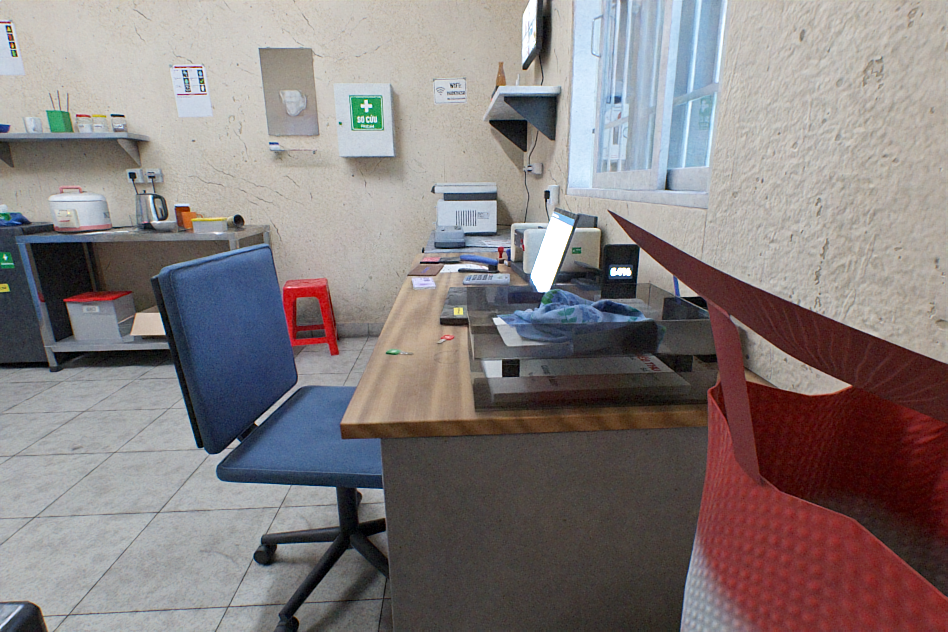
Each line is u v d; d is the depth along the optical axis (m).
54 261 2.908
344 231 3.249
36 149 3.005
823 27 0.636
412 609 0.728
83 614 1.224
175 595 1.280
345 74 2.993
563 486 0.685
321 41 2.937
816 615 0.234
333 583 1.316
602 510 0.700
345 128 2.938
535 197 2.795
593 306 0.710
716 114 0.913
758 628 0.276
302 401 1.357
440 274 1.665
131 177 3.025
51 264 2.886
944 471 0.342
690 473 0.692
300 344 3.007
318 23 2.910
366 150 2.979
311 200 3.183
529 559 0.716
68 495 1.698
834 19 0.618
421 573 0.711
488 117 2.859
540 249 1.335
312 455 1.091
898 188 0.535
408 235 3.281
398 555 0.700
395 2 2.904
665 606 0.755
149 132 3.017
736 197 0.839
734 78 0.836
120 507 1.633
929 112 0.499
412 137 3.115
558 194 2.176
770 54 0.742
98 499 1.676
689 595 0.364
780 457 0.369
